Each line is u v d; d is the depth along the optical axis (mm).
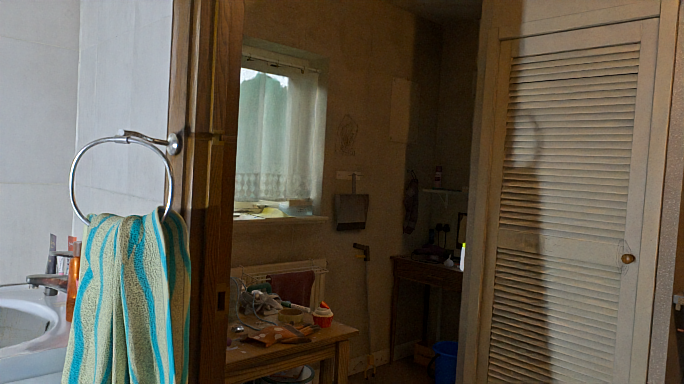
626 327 2097
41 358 1004
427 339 3658
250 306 1743
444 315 3647
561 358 2290
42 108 1555
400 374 3312
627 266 2098
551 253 2327
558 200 2315
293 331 1528
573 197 2283
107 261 910
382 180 3352
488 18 2588
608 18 2148
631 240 2088
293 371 1660
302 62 3055
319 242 3010
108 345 907
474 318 2590
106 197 1429
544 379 2347
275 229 2783
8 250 1520
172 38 1109
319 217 2953
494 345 2548
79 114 1615
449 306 3618
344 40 3031
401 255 3497
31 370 998
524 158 2435
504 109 2507
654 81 2023
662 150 1997
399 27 3358
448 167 3642
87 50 1567
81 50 1611
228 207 1128
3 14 1470
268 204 2930
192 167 1065
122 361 918
